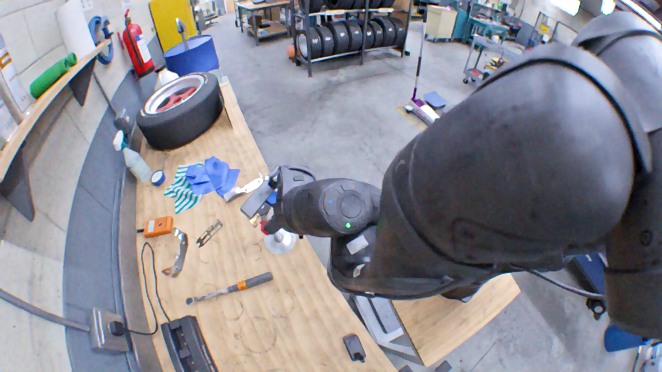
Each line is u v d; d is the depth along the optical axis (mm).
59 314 131
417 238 133
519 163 65
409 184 134
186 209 703
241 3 4219
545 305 1165
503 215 75
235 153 890
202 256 603
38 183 188
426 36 4953
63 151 312
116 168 643
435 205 111
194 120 870
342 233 272
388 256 176
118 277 423
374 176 1989
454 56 4290
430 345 454
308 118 2489
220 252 619
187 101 828
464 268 131
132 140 818
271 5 3635
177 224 662
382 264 187
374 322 1114
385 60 3692
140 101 1075
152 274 531
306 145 2209
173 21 1722
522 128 64
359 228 280
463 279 155
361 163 2081
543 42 3597
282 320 511
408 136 2356
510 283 545
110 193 552
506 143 70
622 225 52
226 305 517
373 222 324
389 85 3067
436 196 109
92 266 324
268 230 438
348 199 280
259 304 533
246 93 2857
